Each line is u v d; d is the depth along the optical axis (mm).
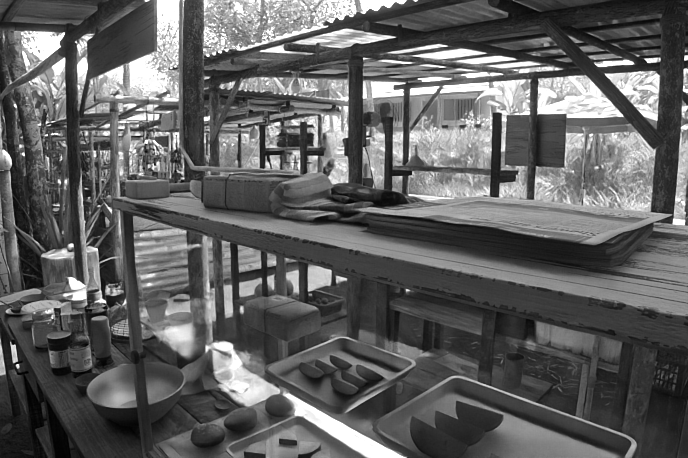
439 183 15966
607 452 541
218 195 712
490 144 18197
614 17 1595
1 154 3817
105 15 2281
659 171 1529
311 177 711
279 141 3285
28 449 2236
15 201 4350
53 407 1188
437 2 1914
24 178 4649
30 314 1772
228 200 702
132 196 860
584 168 5599
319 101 6383
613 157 13831
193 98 1648
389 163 2496
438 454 538
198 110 1663
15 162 4271
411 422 575
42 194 4582
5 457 2157
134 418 1064
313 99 6146
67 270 3957
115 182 4600
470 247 434
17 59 4305
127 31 2093
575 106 5099
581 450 548
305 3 28081
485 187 15135
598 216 497
